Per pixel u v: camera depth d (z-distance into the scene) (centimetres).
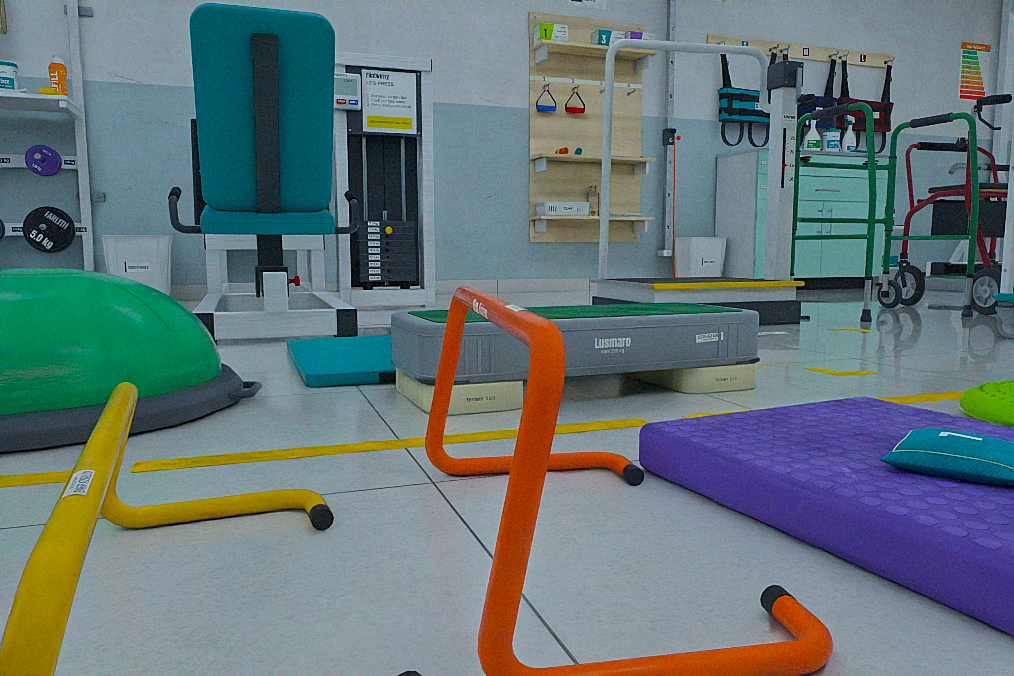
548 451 42.3
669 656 46.2
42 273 117.9
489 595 43.0
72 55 353.3
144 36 367.7
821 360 180.4
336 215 328.6
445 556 66.4
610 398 135.5
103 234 371.8
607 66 275.1
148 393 113.0
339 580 61.6
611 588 60.1
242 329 213.3
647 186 470.3
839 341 216.5
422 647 51.2
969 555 54.1
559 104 442.5
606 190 282.4
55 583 29.9
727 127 484.8
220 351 197.0
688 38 467.9
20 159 351.1
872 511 61.8
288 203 244.6
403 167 335.8
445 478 88.8
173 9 370.5
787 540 69.8
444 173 426.0
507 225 442.2
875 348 201.5
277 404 130.5
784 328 251.0
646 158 445.7
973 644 51.4
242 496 76.2
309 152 237.1
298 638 52.4
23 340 103.9
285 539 70.2
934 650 50.7
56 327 107.0
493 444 104.0
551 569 63.7
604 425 114.7
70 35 352.1
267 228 239.4
